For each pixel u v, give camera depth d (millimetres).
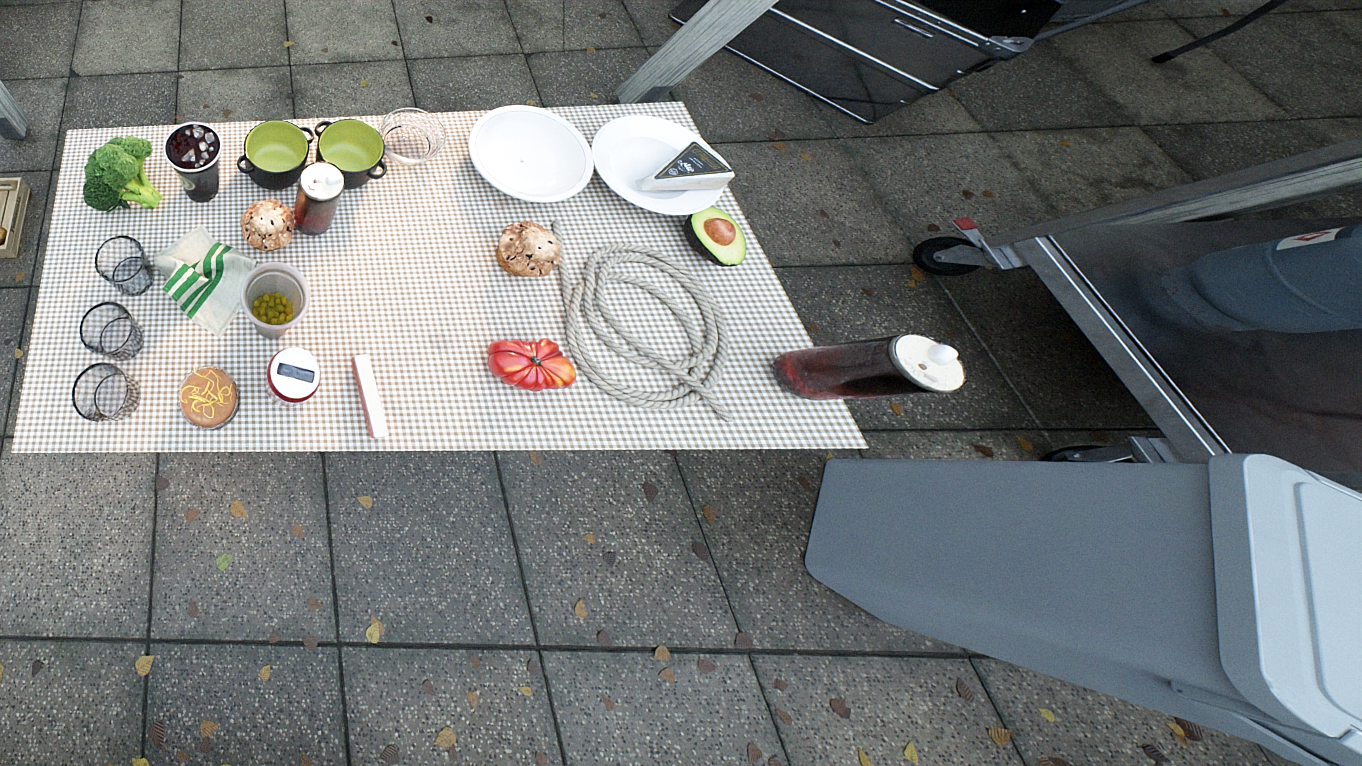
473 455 1277
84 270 781
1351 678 583
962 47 1373
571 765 1013
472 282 728
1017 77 1668
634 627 1103
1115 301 1101
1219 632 640
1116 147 1532
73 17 2127
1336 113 1531
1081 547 788
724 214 711
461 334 696
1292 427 976
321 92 1848
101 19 2110
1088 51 1695
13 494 1310
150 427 669
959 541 919
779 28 1654
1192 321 1072
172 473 1307
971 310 1350
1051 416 1227
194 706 1095
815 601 1102
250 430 659
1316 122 1523
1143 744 971
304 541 1219
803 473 1210
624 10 1927
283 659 1120
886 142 1594
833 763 989
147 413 678
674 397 632
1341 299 922
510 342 643
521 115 815
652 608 1116
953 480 977
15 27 2125
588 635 1103
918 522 988
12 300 1559
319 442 647
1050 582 796
